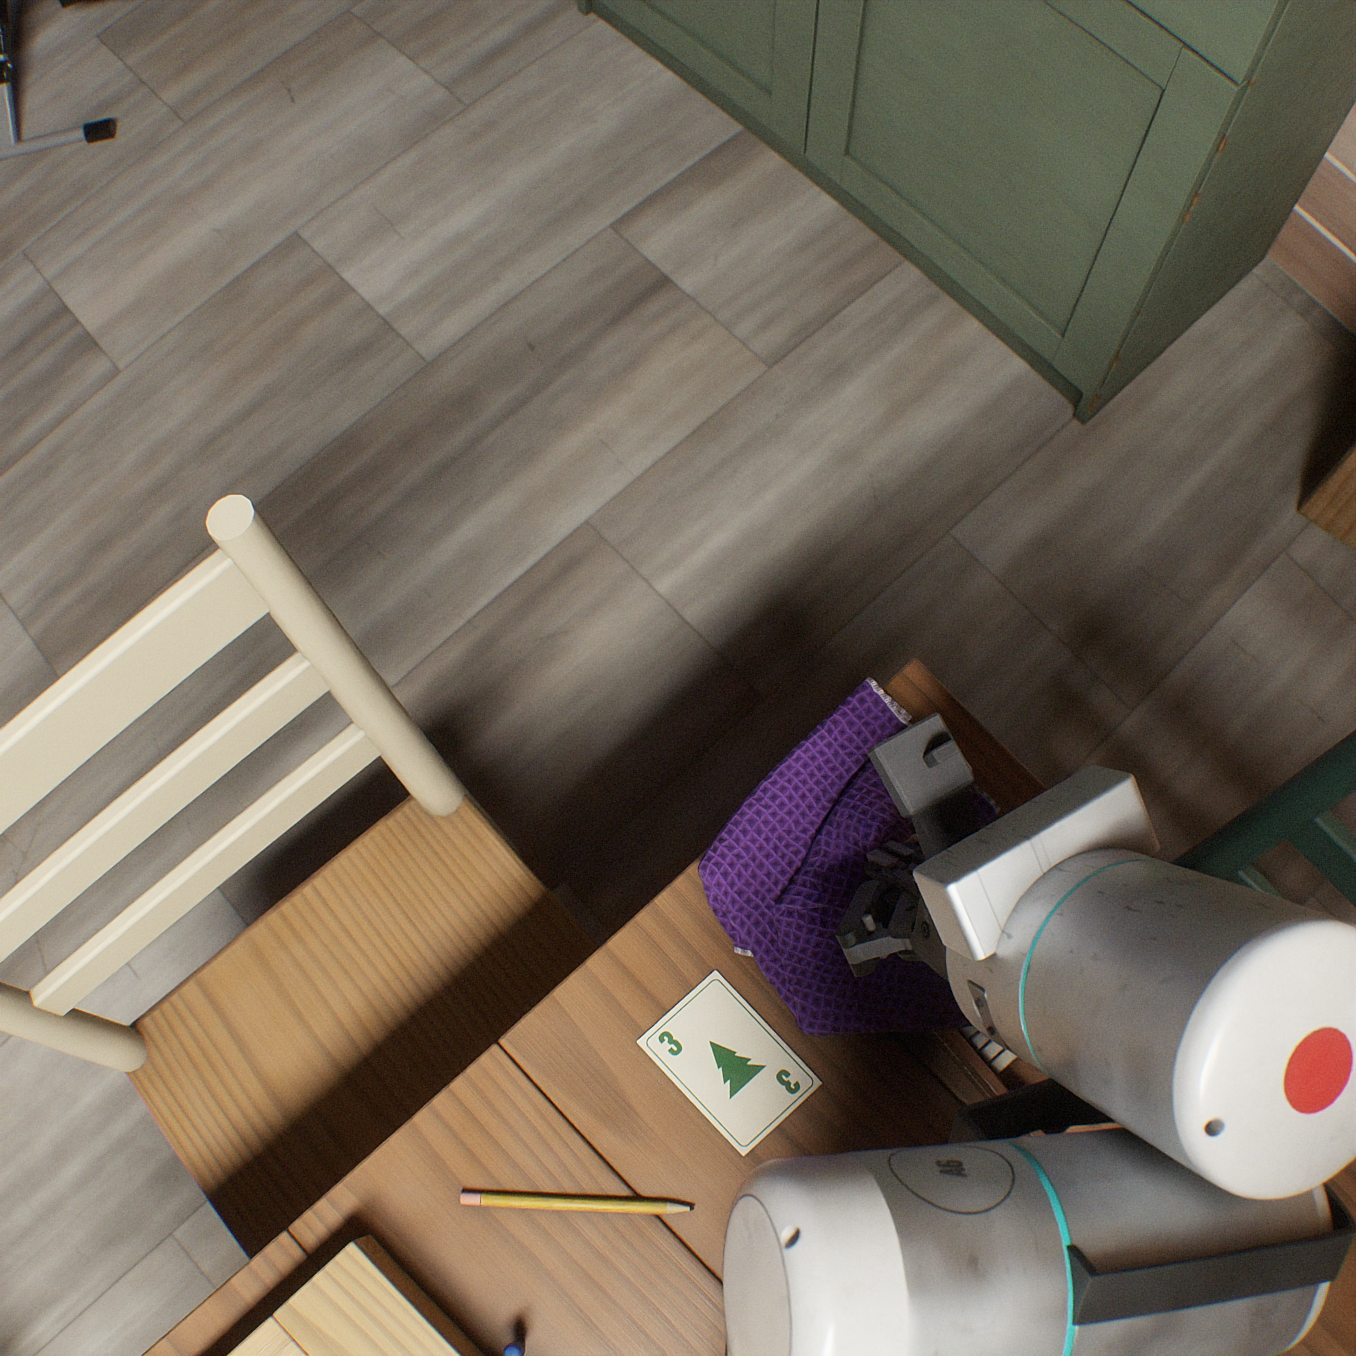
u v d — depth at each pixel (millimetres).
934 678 864
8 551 1691
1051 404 1738
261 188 1844
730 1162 784
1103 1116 553
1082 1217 442
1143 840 566
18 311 1796
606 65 1897
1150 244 1331
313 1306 715
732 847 817
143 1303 1434
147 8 1960
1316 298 1778
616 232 1812
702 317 1773
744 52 1659
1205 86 1103
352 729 978
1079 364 1596
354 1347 709
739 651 1647
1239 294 1789
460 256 1804
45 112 1903
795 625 1656
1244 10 998
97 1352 1416
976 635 1652
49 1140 1485
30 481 1719
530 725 1624
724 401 1739
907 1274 418
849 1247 420
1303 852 867
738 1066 797
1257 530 1691
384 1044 1089
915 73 1430
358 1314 714
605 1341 755
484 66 1900
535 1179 781
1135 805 564
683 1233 773
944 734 650
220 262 1809
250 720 865
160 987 1538
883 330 1768
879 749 645
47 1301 1431
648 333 1767
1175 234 1319
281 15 1942
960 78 1378
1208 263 1536
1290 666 1641
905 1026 761
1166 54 1111
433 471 1714
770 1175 453
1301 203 1668
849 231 1811
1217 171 1231
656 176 1838
